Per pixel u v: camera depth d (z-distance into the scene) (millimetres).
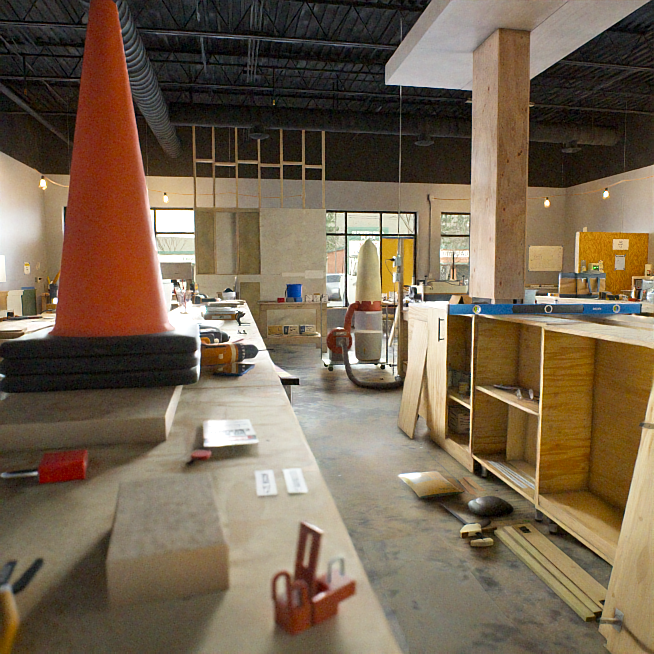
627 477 2236
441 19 3163
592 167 11871
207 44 7662
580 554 2240
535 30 3295
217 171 11419
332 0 6360
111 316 1025
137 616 375
